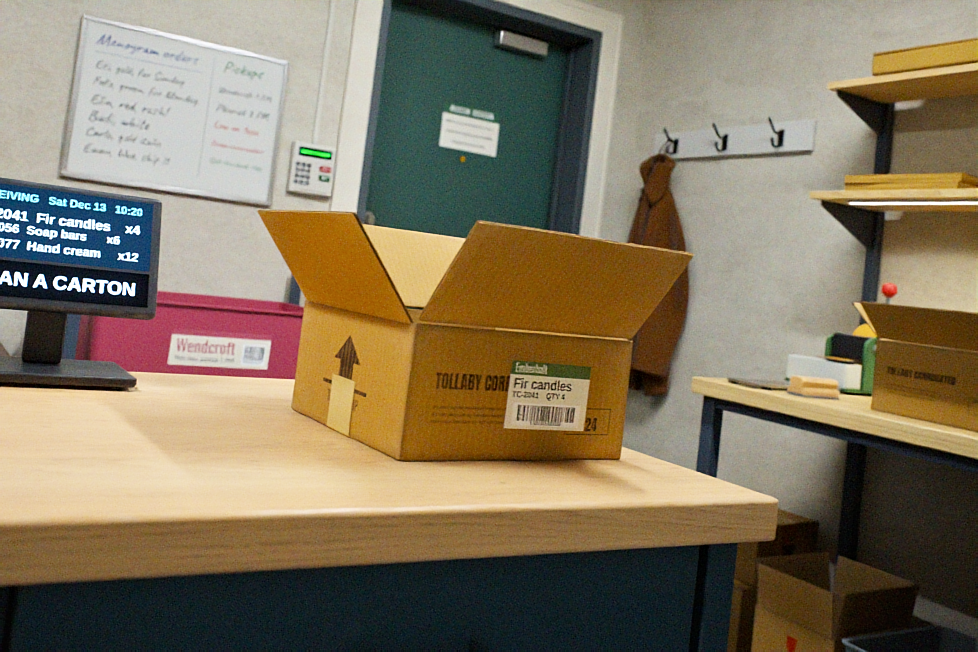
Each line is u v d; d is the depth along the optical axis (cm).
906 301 257.5
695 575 81.9
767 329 296.7
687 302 322.3
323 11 297.8
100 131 263.1
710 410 229.8
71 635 56.1
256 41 286.9
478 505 68.4
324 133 298.4
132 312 104.4
